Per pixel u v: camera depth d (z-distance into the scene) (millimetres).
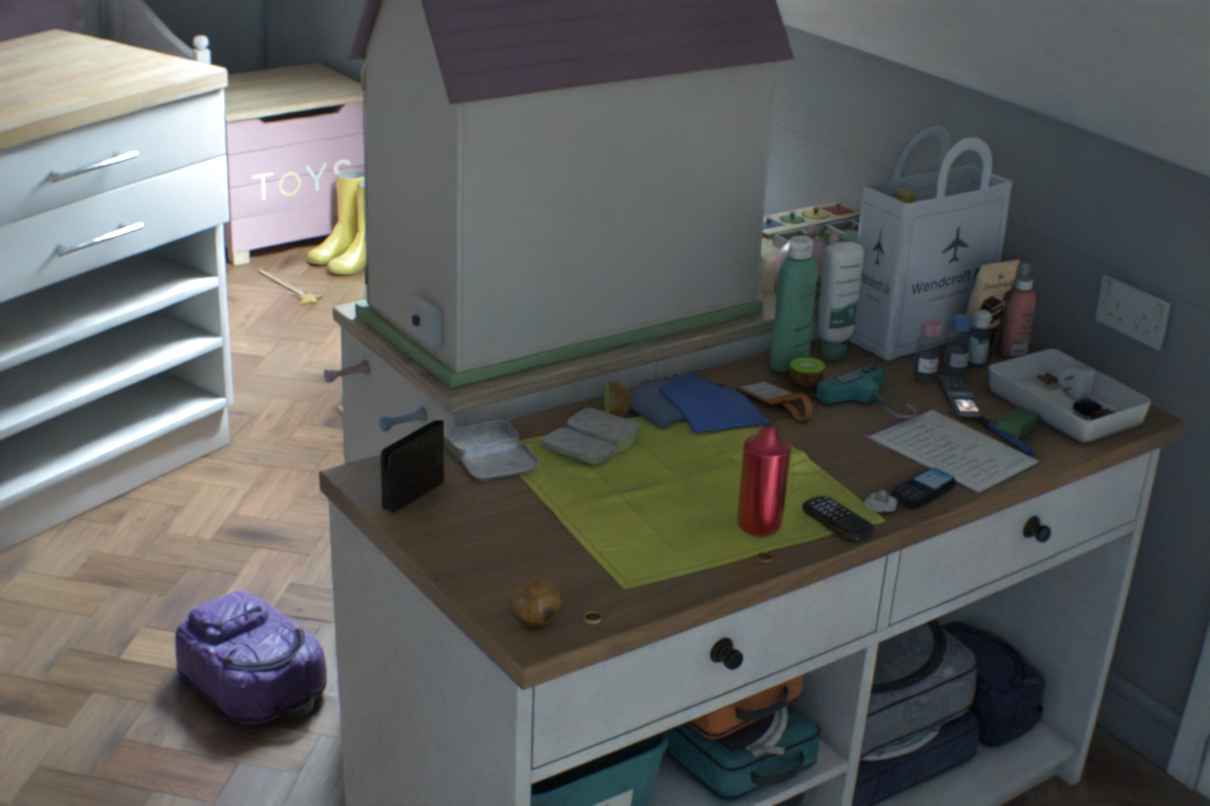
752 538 2021
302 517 3453
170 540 3339
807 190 3274
